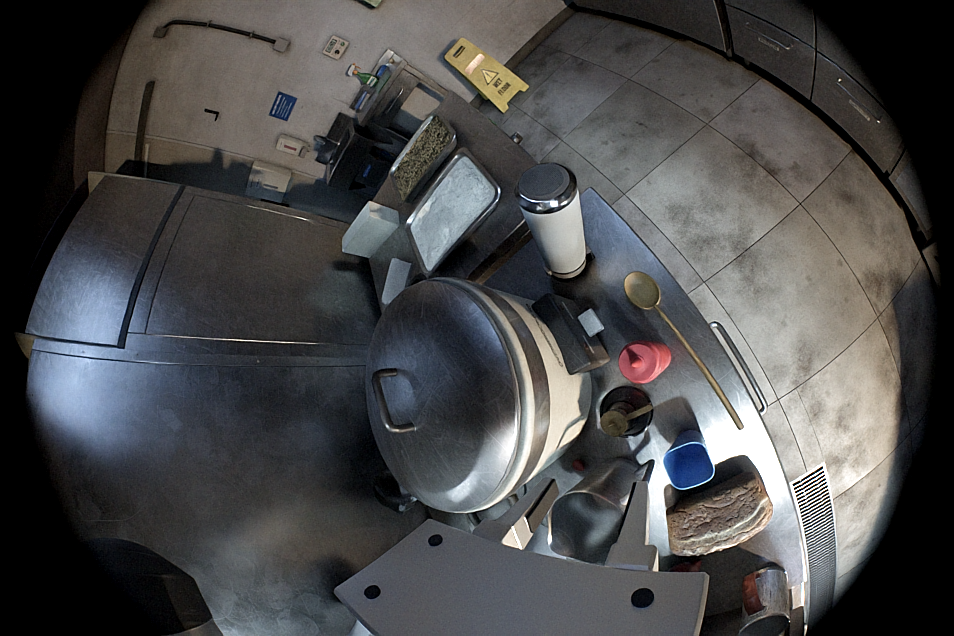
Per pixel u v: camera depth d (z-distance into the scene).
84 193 0.318
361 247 1.003
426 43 1.429
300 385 0.614
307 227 1.005
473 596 0.060
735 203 0.866
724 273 0.910
